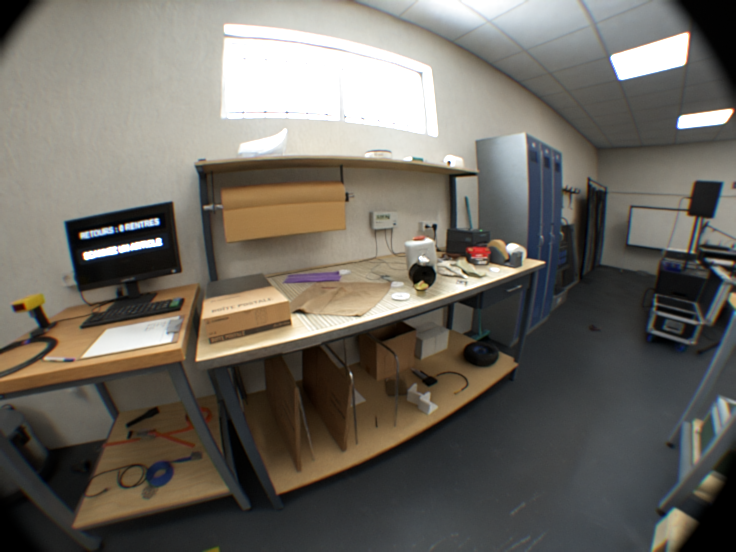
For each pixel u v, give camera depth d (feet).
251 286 3.366
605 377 4.475
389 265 4.768
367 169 5.144
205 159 3.508
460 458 3.524
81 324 2.251
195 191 3.725
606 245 14.421
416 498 2.924
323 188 4.093
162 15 2.571
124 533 1.968
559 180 6.528
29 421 2.603
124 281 2.926
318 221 4.165
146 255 3.047
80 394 3.114
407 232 5.946
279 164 3.858
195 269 3.989
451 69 5.641
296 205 3.935
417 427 3.813
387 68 5.239
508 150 5.667
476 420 4.317
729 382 2.993
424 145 5.697
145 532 2.061
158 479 2.325
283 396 3.290
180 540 2.084
